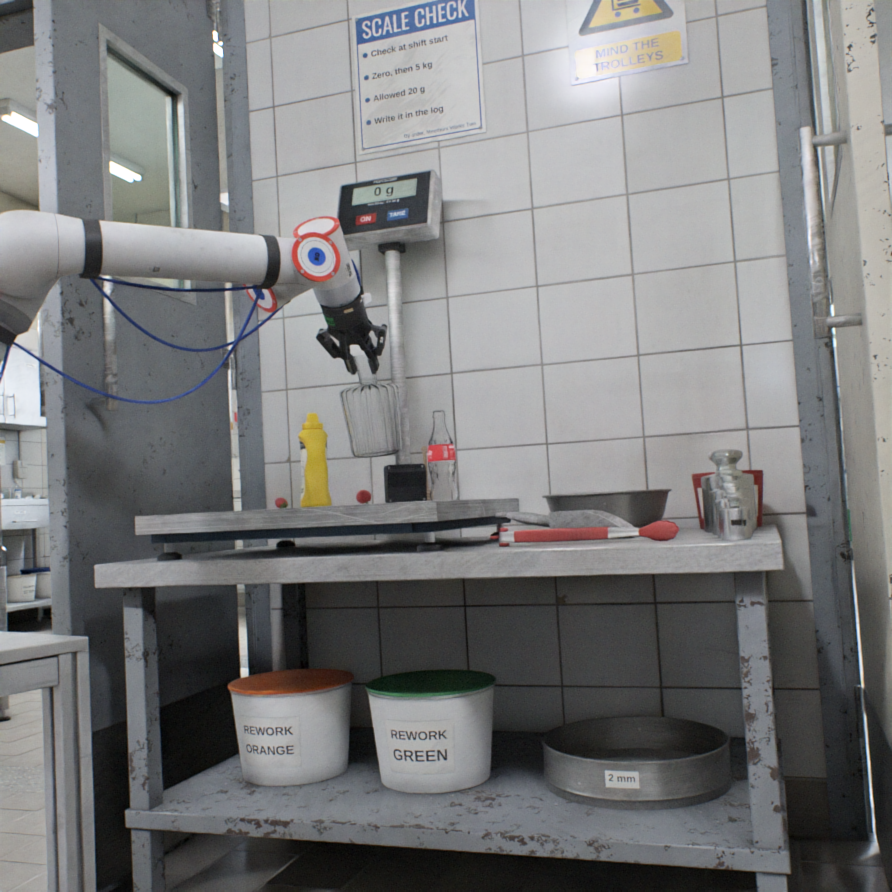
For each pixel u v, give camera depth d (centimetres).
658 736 168.5
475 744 156.2
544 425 197.2
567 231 197.2
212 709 202.8
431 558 135.1
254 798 156.1
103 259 126.7
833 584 177.8
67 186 169.2
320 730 163.7
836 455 178.5
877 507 123.0
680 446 188.1
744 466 184.1
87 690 114.0
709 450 186.3
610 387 193.0
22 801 227.2
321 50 217.2
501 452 199.8
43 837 200.5
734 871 163.6
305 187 217.1
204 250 133.5
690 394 187.9
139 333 187.1
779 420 182.4
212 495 209.2
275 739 161.8
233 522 147.5
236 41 224.0
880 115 119.5
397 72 210.6
